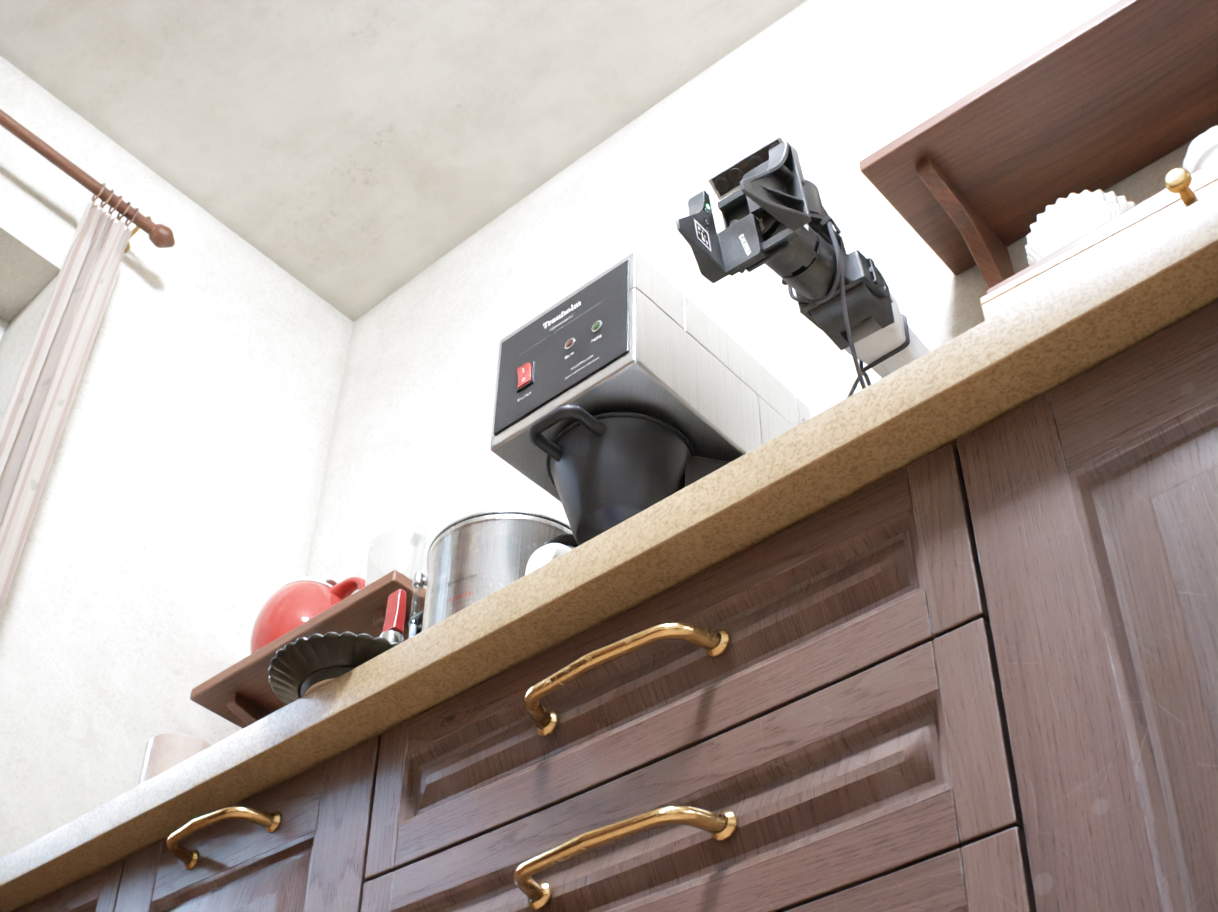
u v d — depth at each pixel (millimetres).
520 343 1728
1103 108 1709
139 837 1409
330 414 2984
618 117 2784
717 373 1687
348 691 1230
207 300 2842
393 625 1679
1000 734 813
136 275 2713
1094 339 898
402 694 1200
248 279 2968
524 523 1837
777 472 1004
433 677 1181
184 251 2850
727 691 983
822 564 992
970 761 817
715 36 2647
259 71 2707
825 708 915
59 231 2599
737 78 2603
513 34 2649
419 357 2868
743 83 2578
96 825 1427
